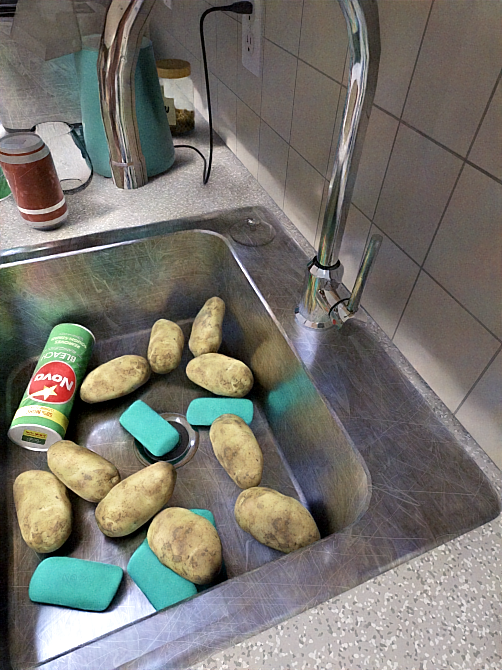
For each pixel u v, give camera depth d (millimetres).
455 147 345
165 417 608
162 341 647
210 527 439
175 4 942
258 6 582
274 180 687
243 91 713
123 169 297
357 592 316
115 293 658
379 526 347
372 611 308
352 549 334
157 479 479
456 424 420
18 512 483
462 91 326
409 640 297
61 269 599
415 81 366
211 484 544
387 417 420
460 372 403
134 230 630
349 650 292
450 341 405
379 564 326
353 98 332
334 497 456
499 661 290
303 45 512
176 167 782
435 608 311
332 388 442
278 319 511
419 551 334
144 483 477
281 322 507
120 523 467
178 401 629
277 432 582
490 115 309
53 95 819
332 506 463
